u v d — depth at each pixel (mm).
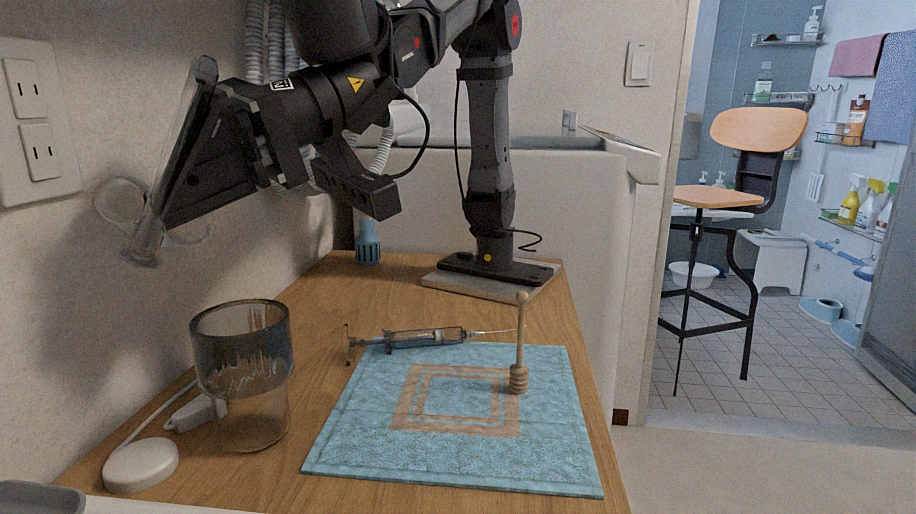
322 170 495
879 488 1485
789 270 2841
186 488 405
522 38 1459
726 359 2191
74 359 441
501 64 687
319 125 415
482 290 771
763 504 1423
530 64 1476
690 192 1944
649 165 908
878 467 1567
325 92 408
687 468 1557
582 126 1320
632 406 1738
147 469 407
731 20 2847
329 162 463
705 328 1888
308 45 399
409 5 528
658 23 1401
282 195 753
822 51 2776
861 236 2410
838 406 1866
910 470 1556
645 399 1721
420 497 393
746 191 2062
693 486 1486
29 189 388
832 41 2693
